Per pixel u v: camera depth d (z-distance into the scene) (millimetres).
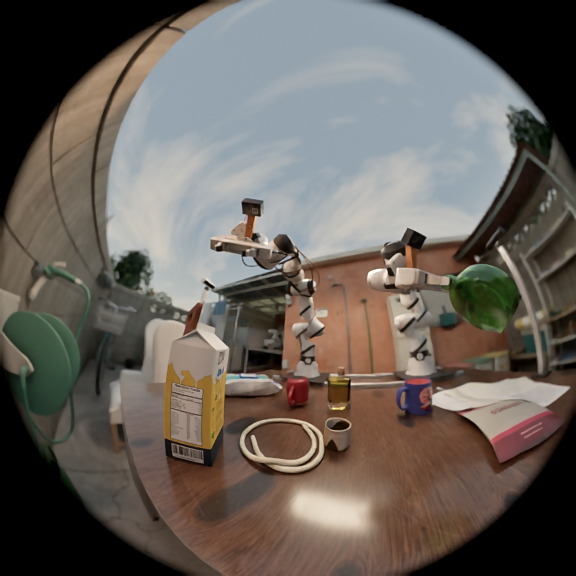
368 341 1666
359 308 1915
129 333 1383
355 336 1775
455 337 1092
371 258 2151
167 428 99
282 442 190
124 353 1208
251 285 3500
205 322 2423
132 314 1497
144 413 135
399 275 253
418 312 603
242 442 164
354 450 152
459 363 868
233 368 3035
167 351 665
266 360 4582
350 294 2068
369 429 212
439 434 108
